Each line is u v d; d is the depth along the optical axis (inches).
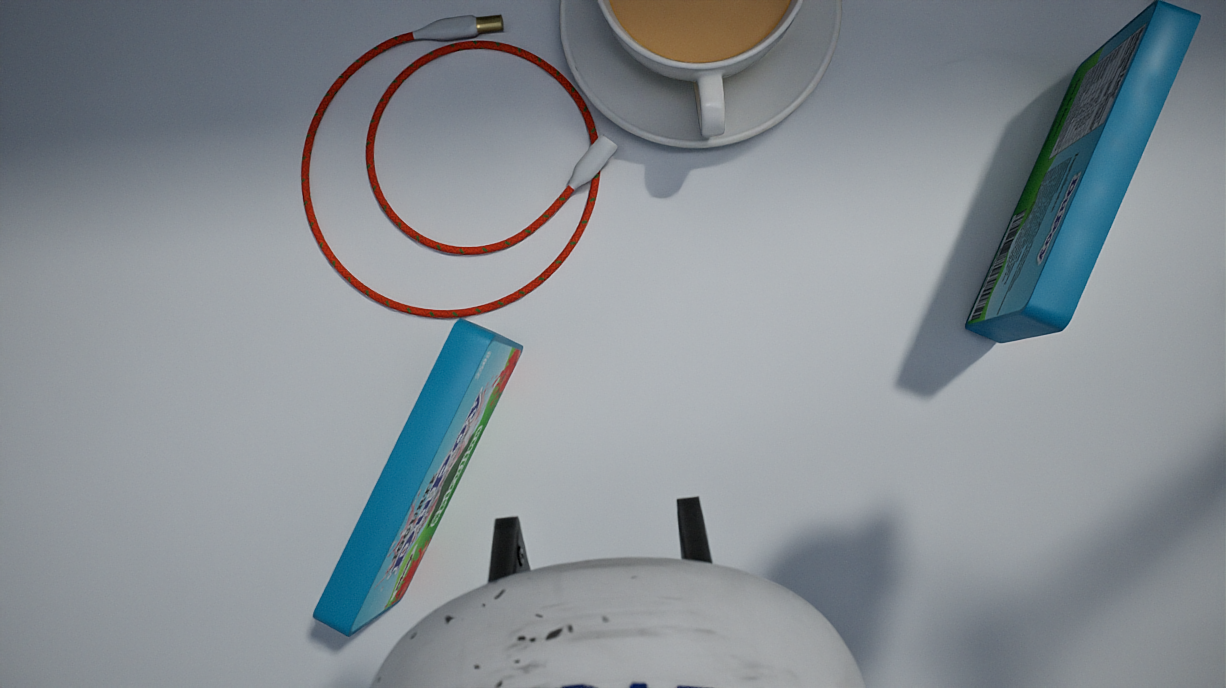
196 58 18.98
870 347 17.05
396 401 17.90
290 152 18.59
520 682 3.98
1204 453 16.29
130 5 19.25
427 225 18.15
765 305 17.32
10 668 18.24
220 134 18.78
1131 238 16.74
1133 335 16.59
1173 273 16.61
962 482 16.67
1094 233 13.89
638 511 17.23
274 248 18.44
